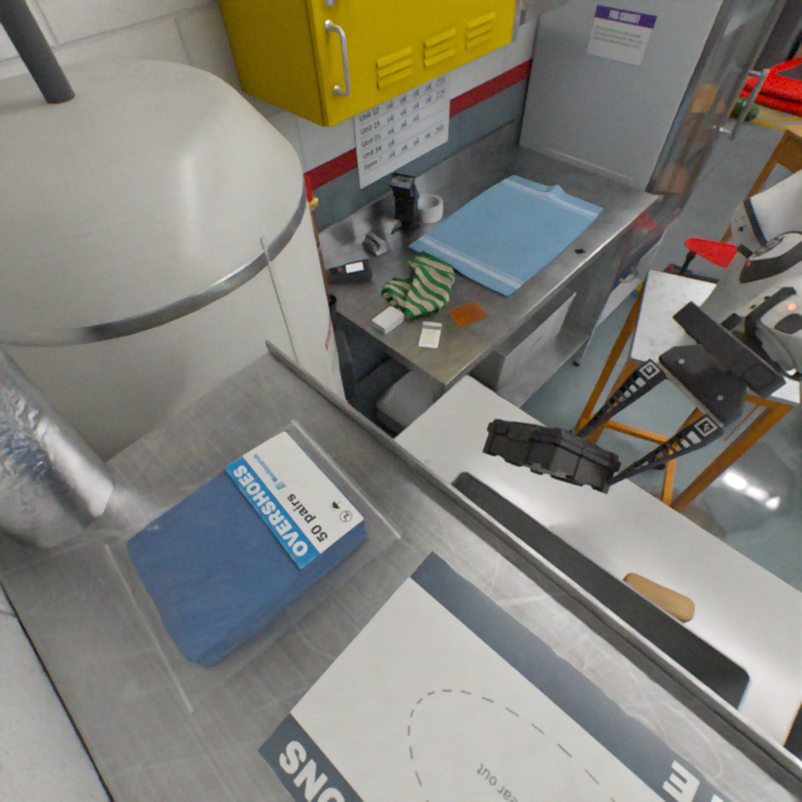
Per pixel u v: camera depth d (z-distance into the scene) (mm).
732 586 710
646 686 320
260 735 311
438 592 321
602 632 341
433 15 978
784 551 1818
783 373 530
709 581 715
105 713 322
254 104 1116
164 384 638
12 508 353
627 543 755
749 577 717
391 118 1434
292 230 660
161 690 329
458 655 298
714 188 3320
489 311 1368
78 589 372
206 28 962
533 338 1968
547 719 277
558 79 1733
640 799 254
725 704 300
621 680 322
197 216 549
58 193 494
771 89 3922
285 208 635
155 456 443
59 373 596
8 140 540
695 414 1717
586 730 273
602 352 2453
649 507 789
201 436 454
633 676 324
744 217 968
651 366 593
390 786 261
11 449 330
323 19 819
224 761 304
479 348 1285
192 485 423
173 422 465
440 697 285
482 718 278
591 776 261
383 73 963
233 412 470
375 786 261
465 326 1336
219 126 581
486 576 367
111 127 554
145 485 425
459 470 844
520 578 365
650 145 1653
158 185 523
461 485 714
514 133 1923
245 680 331
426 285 1419
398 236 1598
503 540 383
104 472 420
